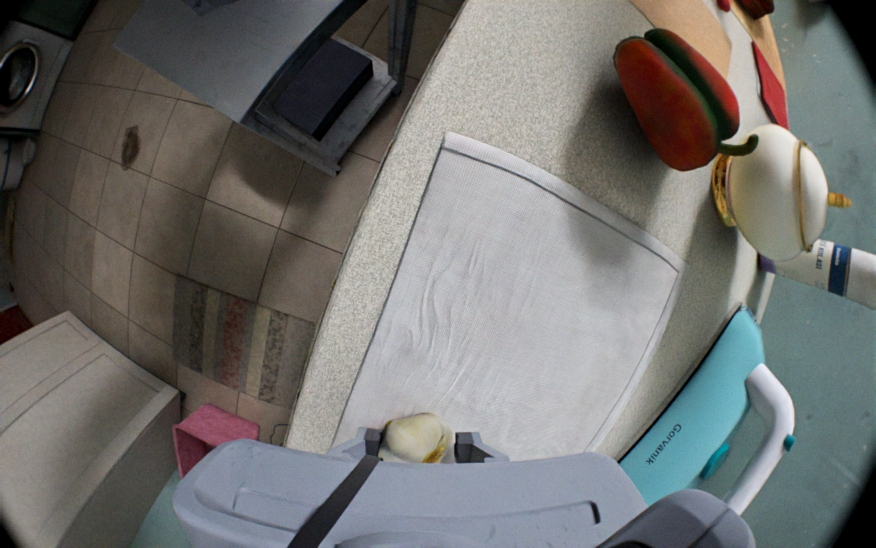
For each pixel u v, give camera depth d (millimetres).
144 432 706
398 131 166
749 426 200
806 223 87
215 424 978
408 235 161
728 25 141
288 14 259
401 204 157
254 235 973
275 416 1132
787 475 102
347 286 163
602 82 152
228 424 1023
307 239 1001
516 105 151
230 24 248
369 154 963
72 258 840
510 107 151
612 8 138
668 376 213
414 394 180
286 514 84
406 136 150
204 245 953
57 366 559
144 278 938
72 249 832
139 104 768
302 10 260
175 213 909
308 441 183
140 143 814
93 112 705
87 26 489
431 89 145
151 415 782
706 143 106
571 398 197
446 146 152
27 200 665
